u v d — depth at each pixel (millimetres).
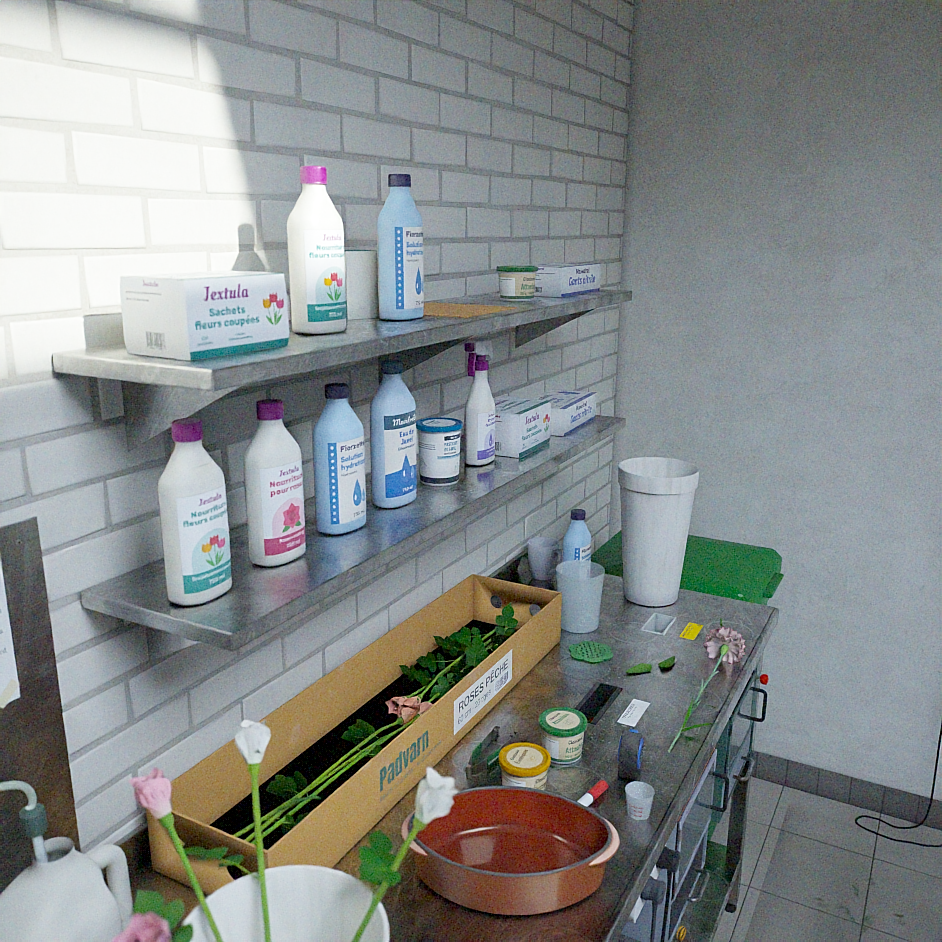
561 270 1957
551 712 1644
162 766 1379
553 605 2008
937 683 2718
